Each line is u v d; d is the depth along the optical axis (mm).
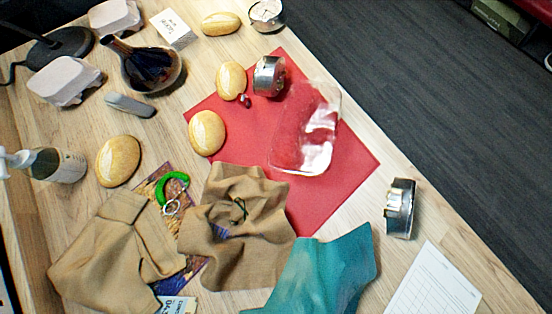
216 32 859
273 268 579
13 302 513
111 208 624
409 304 557
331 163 689
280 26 879
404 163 695
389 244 608
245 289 564
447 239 615
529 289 1235
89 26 889
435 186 1439
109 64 821
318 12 2015
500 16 1786
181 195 645
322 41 1888
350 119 751
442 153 1525
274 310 464
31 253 564
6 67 811
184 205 636
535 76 1781
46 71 732
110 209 623
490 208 1392
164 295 558
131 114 745
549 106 1678
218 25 852
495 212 1383
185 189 653
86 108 752
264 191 609
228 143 709
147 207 632
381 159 699
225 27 859
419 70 1789
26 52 837
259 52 852
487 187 1441
